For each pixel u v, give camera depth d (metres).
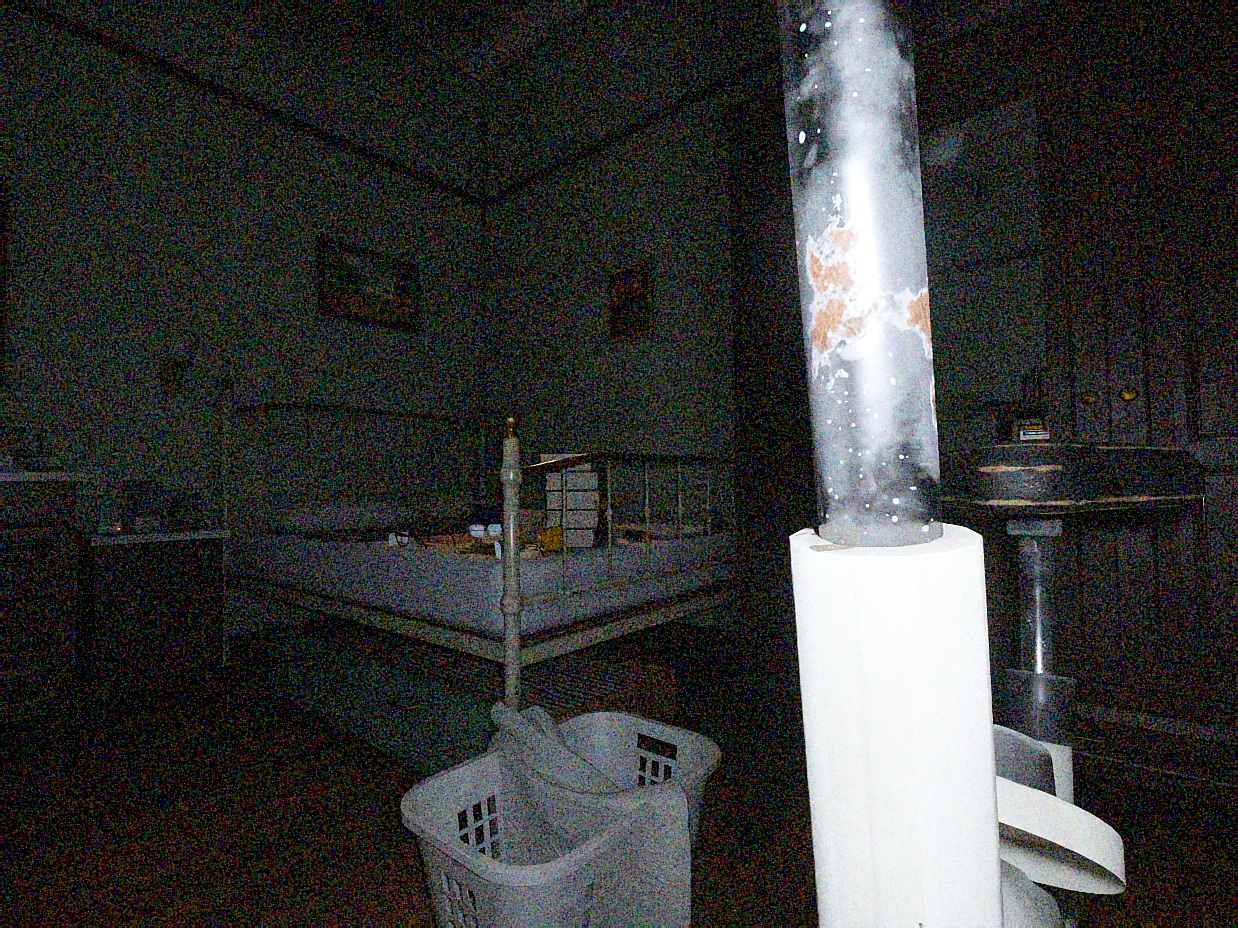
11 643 1.804
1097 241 1.389
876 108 0.115
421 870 1.269
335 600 2.004
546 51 3.507
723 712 2.124
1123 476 0.471
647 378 2.973
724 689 2.362
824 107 0.118
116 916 1.144
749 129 2.000
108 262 2.406
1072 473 0.414
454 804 1.132
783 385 1.884
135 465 2.449
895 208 0.117
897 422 0.120
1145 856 1.282
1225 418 1.249
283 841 1.381
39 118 2.266
